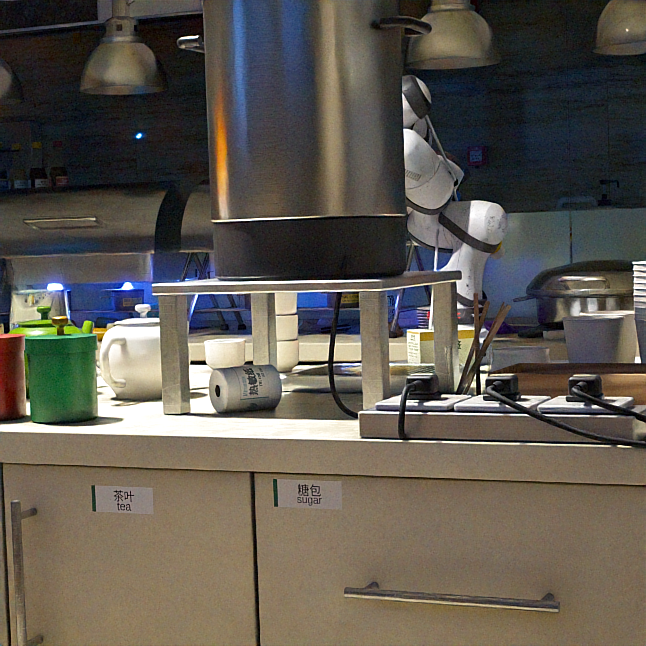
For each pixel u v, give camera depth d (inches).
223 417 74.22
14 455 71.85
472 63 168.21
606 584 61.54
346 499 65.93
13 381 76.05
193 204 168.69
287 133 73.13
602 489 61.33
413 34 77.11
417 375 65.23
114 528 70.82
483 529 63.50
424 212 133.43
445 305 80.97
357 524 65.80
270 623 67.85
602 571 61.57
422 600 62.97
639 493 60.74
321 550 66.59
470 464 62.70
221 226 76.09
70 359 73.76
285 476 67.05
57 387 73.69
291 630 67.45
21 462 71.73
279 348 96.60
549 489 62.23
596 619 61.81
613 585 61.43
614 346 76.91
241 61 73.83
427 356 91.41
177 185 174.18
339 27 73.11
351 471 64.89
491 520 63.33
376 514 65.41
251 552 68.01
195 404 80.48
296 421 71.62
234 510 68.19
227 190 75.17
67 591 72.12
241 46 73.77
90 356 74.62
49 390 73.74
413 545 64.82
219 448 67.39
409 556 64.93
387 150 75.18
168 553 69.73
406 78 129.96
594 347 76.64
